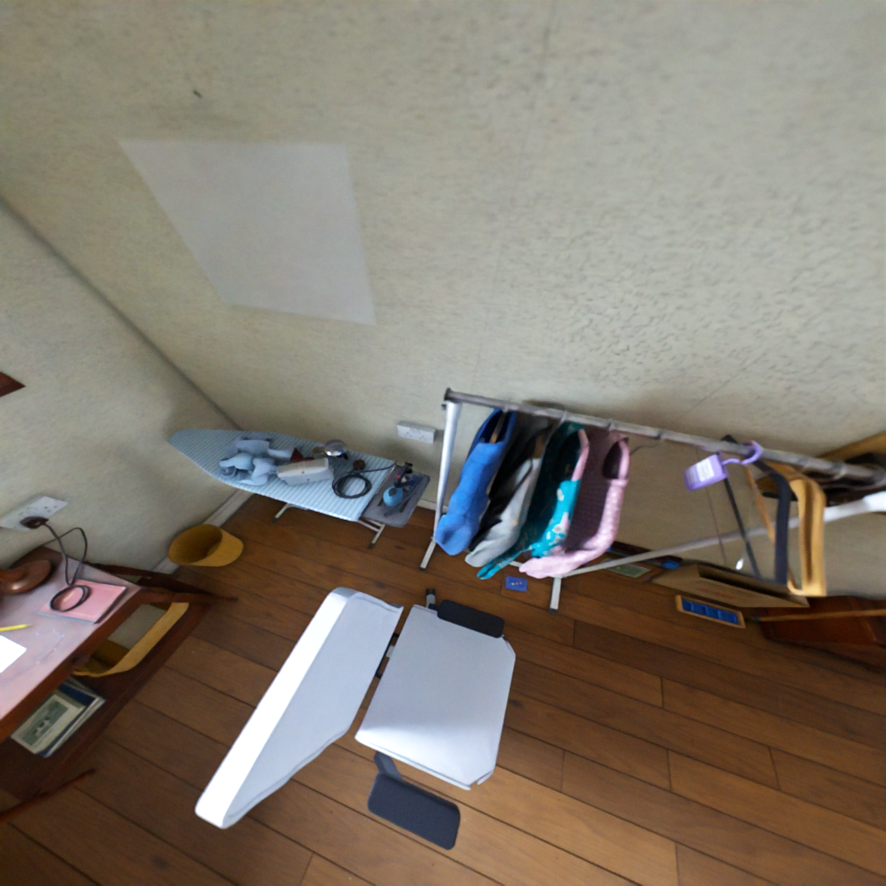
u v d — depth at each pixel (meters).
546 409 0.530
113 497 1.272
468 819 1.085
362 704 1.301
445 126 0.415
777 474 0.529
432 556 1.766
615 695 1.333
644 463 0.930
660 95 0.342
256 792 0.549
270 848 1.035
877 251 0.398
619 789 1.140
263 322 0.882
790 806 1.116
